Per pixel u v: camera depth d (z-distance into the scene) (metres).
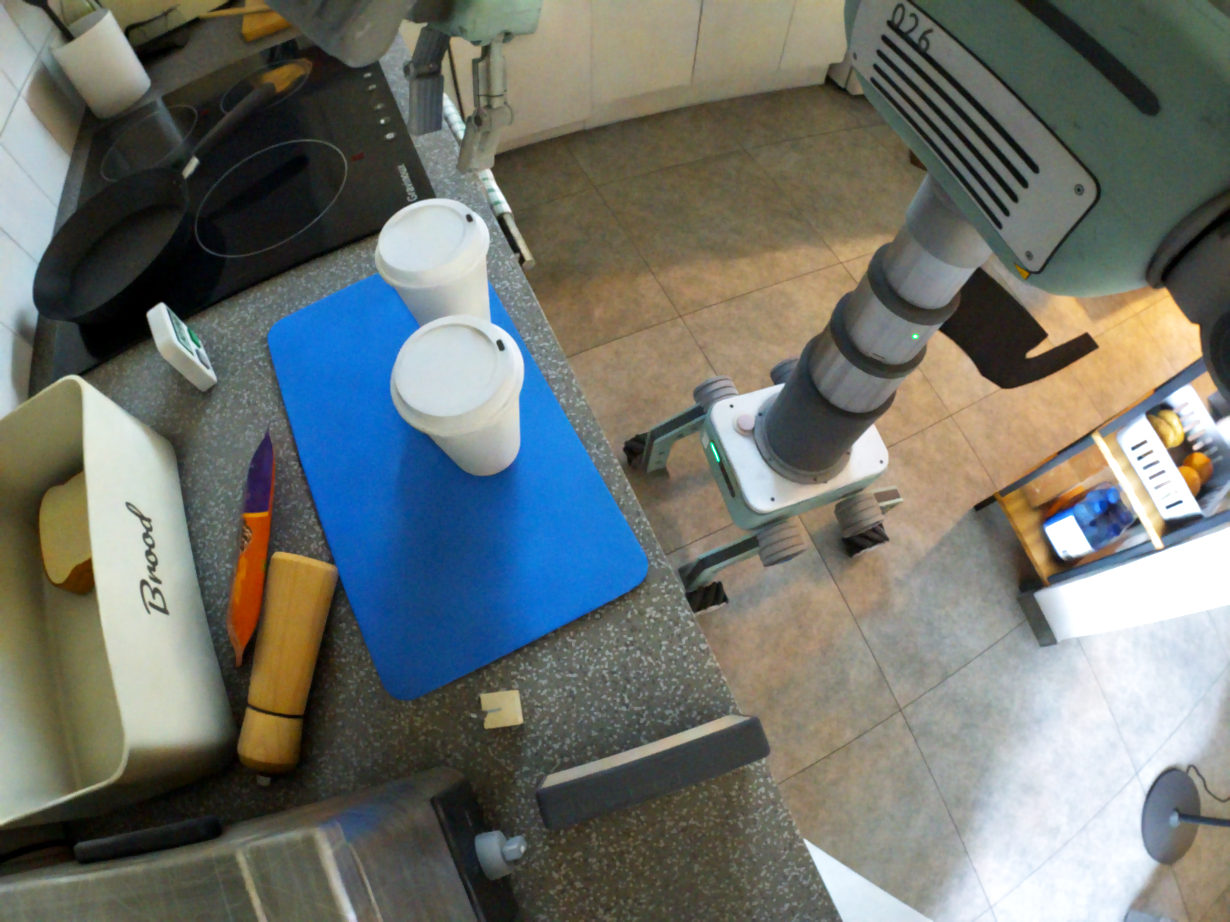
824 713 1.241
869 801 1.161
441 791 0.306
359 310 0.542
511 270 0.562
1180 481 0.825
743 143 1.946
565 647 0.431
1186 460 0.911
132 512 0.377
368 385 0.510
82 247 0.574
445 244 0.410
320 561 0.409
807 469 1.008
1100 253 0.304
